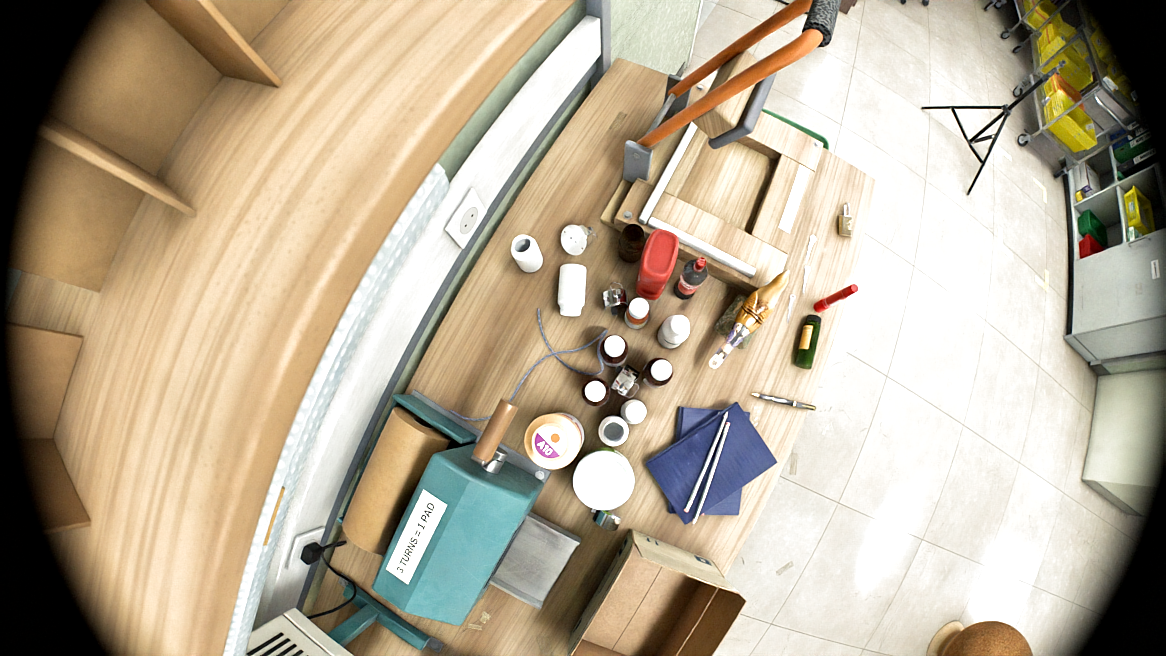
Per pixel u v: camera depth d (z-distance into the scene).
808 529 1.415
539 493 0.670
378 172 0.103
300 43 0.121
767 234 0.714
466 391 0.726
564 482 0.688
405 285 0.596
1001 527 1.315
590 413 0.711
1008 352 1.505
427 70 0.111
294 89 0.115
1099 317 1.236
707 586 0.600
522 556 0.629
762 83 0.525
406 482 0.583
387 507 0.569
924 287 1.598
